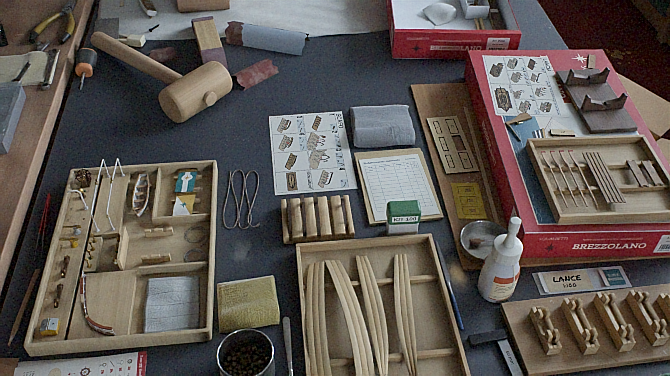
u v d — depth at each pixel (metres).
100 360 0.731
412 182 0.936
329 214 0.889
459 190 0.927
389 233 0.856
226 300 0.789
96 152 0.984
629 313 0.774
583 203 0.836
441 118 1.040
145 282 0.807
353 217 0.894
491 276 0.765
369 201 0.909
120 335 0.743
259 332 0.711
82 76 1.100
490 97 1.001
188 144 0.999
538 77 1.040
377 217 0.886
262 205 0.908
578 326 0.741
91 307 0.770
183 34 1.222
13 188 0.899
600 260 0.840
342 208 0.857
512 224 0.716
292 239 0.853
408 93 1.098
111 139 1.005
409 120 1.032
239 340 0.725
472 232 0.869
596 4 2.828
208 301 0.766
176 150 0.989
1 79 1.074
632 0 2.839
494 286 0.771
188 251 0.842
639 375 0.727
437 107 1.065
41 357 0.736
